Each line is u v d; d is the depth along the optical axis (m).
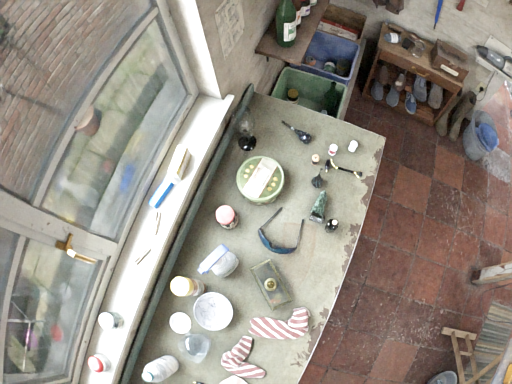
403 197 2.063
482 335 1.668
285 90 1.841
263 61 1.357
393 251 1.956
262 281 1.053
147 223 0.968
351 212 1.146
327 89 1.710
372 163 1.199
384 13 1.742
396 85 1.978
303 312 1.015
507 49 1.326
